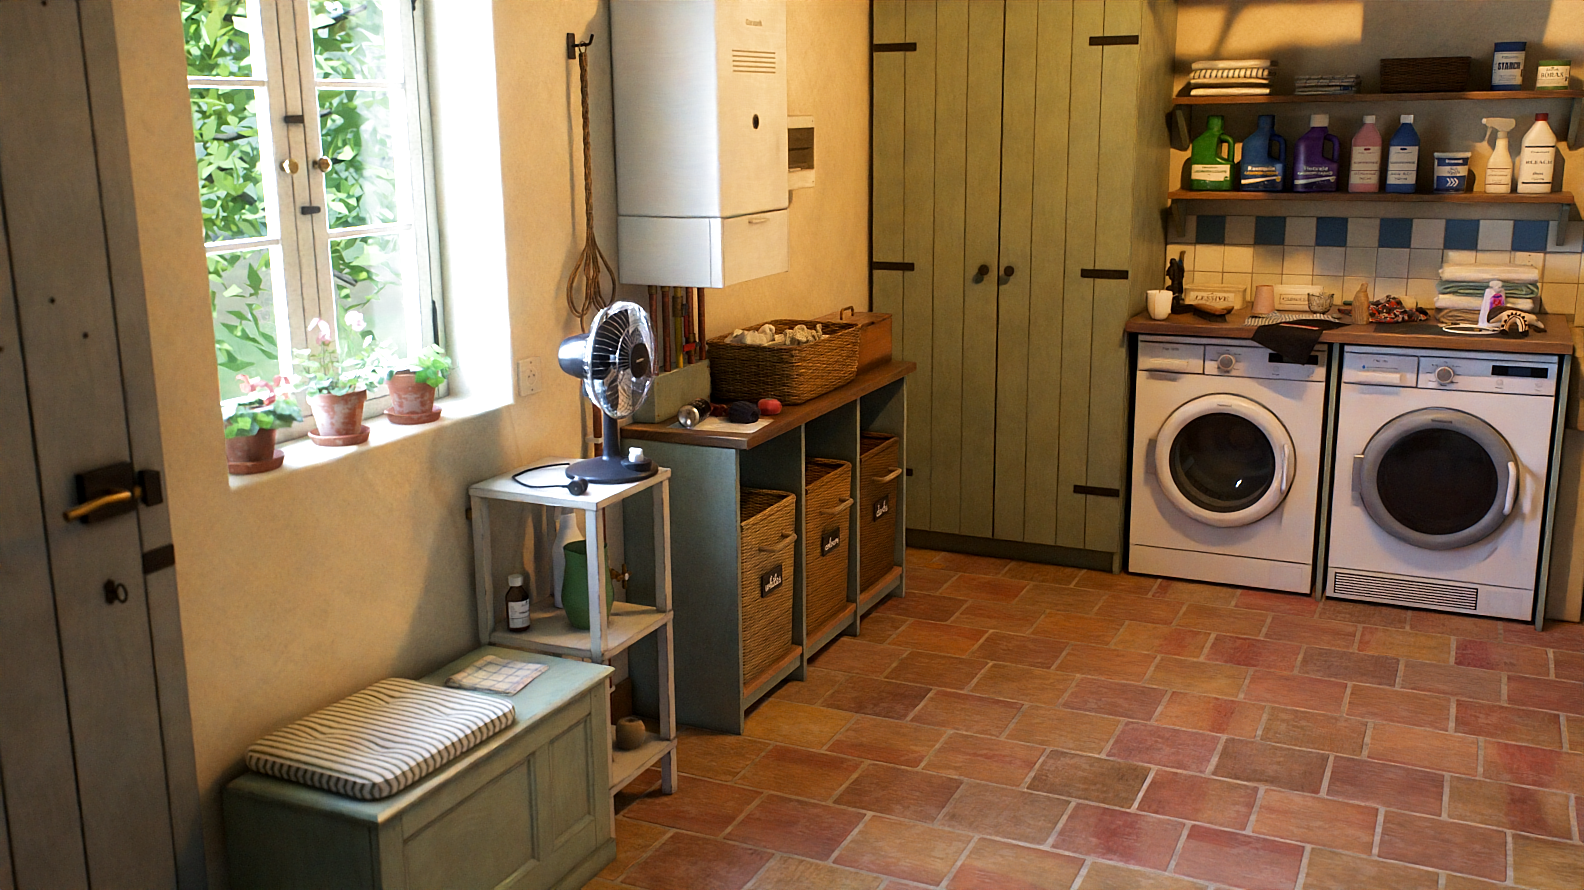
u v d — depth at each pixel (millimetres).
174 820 2543
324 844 2563
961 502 5296
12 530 2201
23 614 2230
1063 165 4891
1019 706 4015
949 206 5088
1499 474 4499
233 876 2680
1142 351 4923
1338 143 4960
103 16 2281
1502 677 4194
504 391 3389
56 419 2252
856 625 4546
